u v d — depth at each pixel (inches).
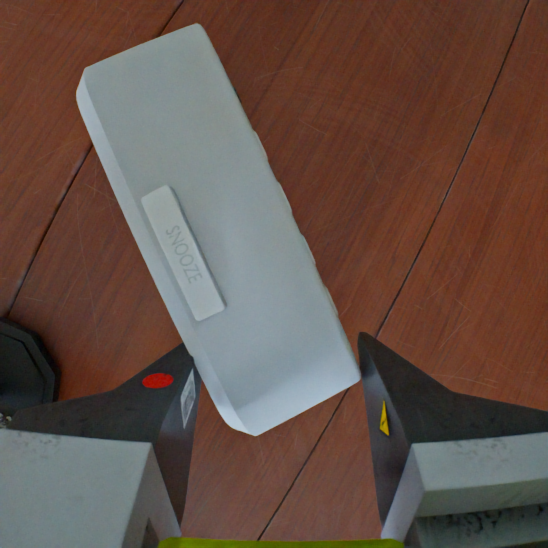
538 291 9.33
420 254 9.15
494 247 9.24
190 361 4.63
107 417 3.48
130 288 8.81
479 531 2.72
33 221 8.67
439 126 9.14
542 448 2.90
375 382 4.42
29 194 8.66
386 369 4.37
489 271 9.24
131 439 3.27
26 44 8.59
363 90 9.03
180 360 4.65
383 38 9.04
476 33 9.17
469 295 9.22
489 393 9.29
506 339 9.29
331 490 9.11
